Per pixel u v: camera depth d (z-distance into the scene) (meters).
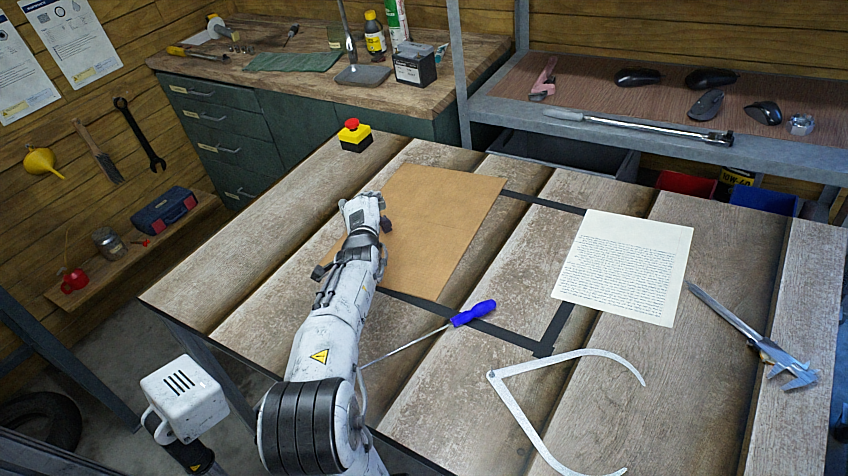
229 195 2.497
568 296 0.976
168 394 0.765
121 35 2.022
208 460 0.865
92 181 2.084
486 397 0.848
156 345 2.136
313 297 1.074
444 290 1.034
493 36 1.745
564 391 0.836
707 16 1.408
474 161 1.349
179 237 2.492
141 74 2.128
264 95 1.817
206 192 2.415
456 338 0.944
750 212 1.068
